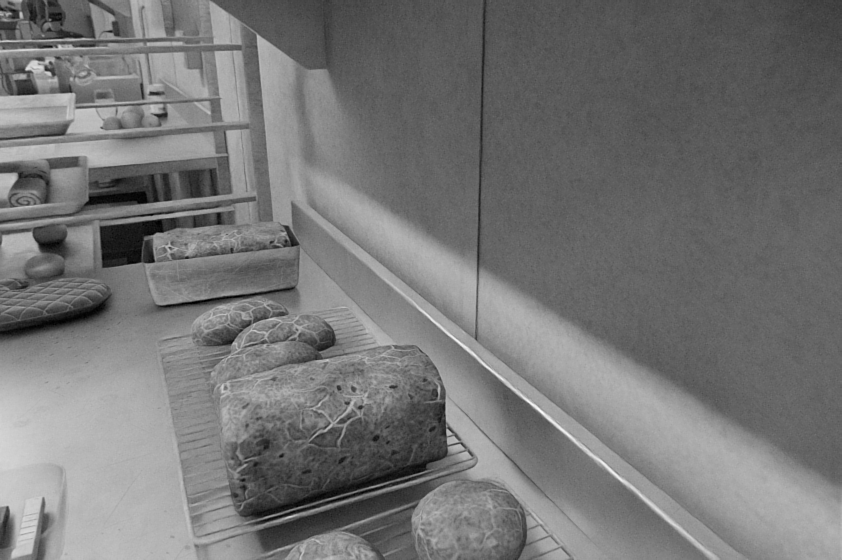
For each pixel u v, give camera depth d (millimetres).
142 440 709
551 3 558
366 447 598
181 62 2586
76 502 621
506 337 714
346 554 460
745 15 400
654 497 500
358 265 993
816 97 369
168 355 884
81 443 706
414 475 625
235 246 1035
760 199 411
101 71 3586
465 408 746
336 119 1086
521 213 649
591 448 556
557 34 557
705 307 464
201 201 1304
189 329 955
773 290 413
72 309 980
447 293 824
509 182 659
